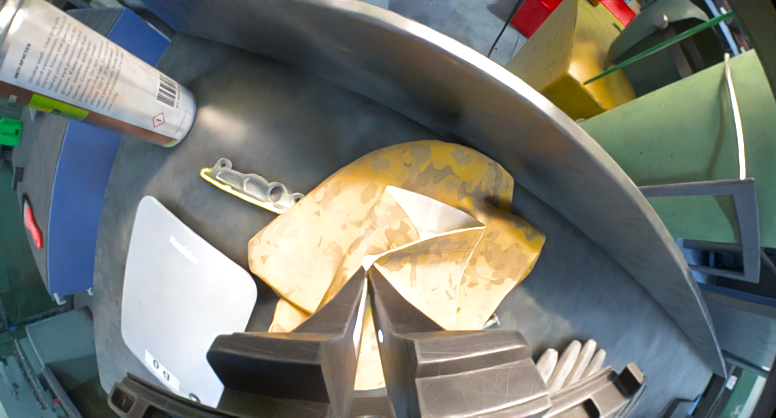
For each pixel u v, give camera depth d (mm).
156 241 182
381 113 198
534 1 805
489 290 172
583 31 351
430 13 1042
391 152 167
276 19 125
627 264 176
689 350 190
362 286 98
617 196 105
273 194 199
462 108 137
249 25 143
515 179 190
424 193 163
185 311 182
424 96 148
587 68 352
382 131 198
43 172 162
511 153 153
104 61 79
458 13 1050
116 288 202
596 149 96
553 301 196
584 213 157
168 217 182
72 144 183
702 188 87
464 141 181
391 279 148
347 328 70
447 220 163
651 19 158
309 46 148
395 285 153
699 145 101
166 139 181
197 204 200
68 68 52
